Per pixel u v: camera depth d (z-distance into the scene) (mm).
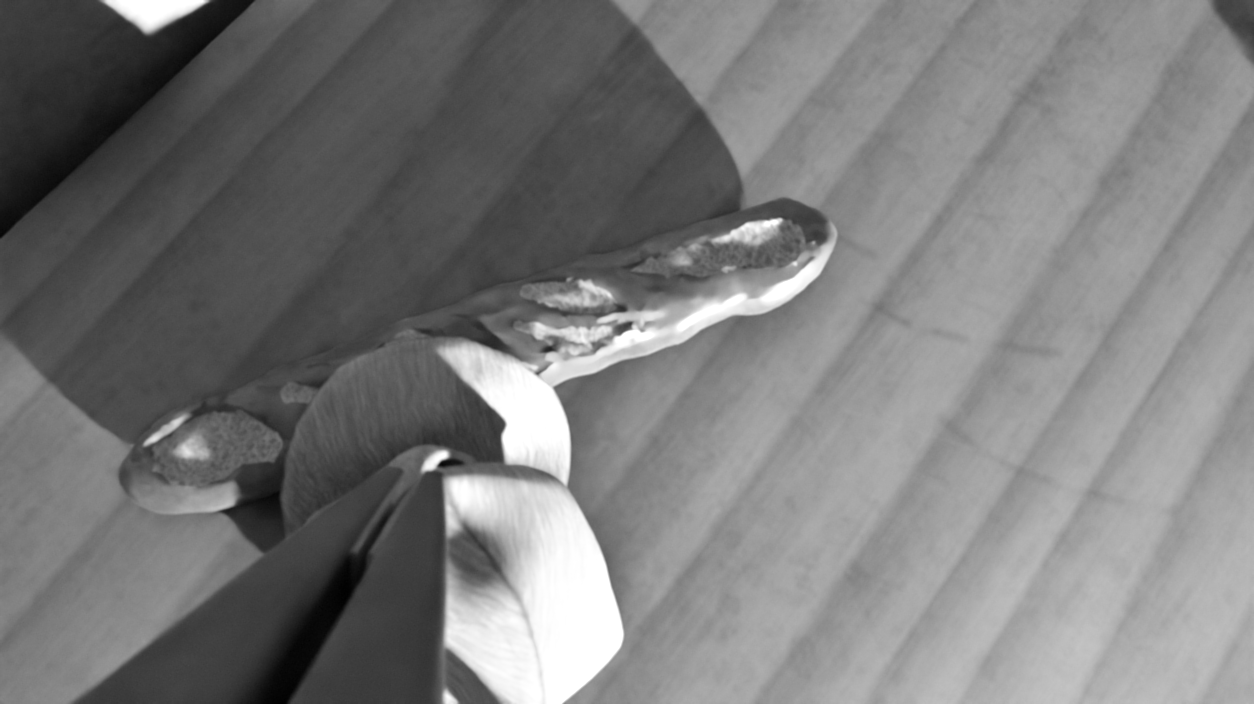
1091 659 235
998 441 246
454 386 209
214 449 211
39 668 218
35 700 217
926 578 236
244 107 252
